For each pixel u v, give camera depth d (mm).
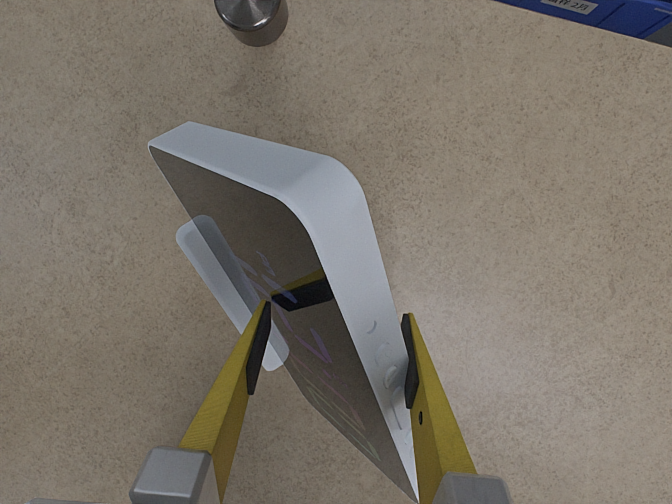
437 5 274
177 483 82
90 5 293
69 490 336
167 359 316
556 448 299
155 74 294
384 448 166
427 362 125
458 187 285
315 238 82
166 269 309
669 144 271
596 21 915
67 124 303
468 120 280
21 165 310
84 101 301
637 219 278
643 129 272
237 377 113
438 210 288
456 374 299
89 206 309
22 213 314
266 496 322
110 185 306
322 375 165
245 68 289
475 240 288
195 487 82
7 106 306
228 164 100
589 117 274
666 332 284
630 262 281
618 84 270
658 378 288
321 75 285
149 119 298
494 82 276
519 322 292
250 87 290
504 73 275
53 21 296
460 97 279
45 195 311
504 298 291
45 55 299
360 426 175
